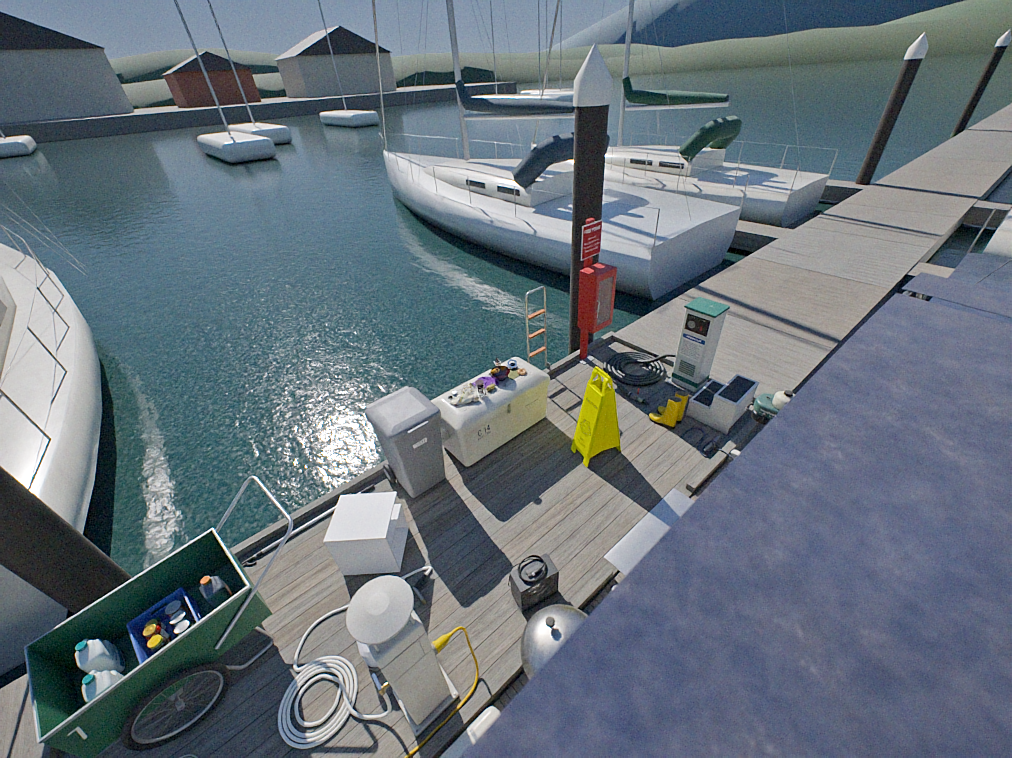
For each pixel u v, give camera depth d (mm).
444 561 3245
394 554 3297
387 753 2340
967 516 998
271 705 2554
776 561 931
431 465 3654
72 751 2068
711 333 4207
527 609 2893
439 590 3064
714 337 4308
